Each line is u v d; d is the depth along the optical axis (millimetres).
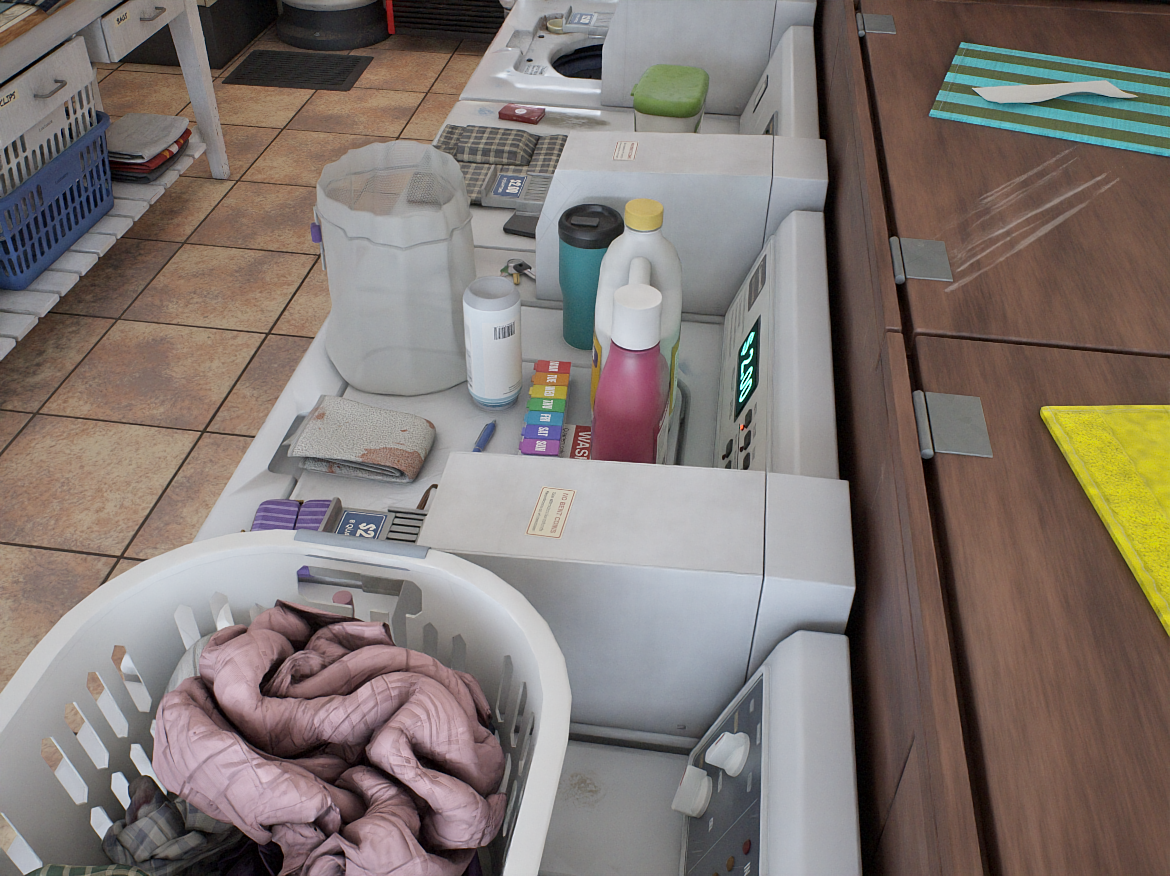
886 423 723
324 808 648
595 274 1359
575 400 1352
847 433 1075
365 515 989
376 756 679
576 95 2106
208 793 661
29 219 2815
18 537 2446
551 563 861
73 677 759
